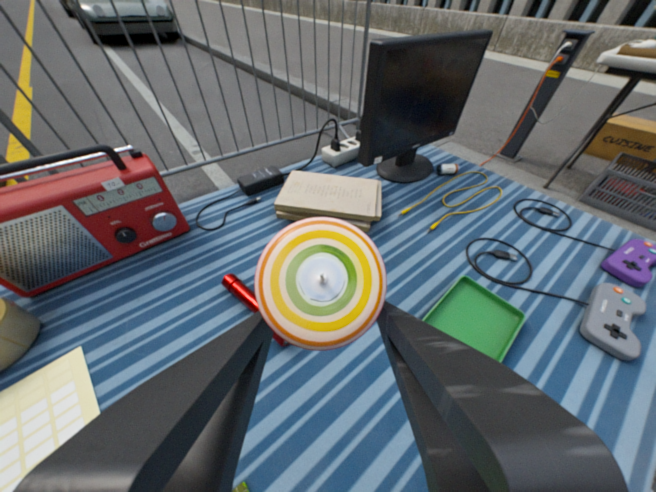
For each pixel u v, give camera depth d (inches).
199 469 2.77
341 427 10.82
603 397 11.92
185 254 17.37
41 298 14.77
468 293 15.57
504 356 12.41
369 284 3.30
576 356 13.21
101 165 14.83
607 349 13.19
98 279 15.78
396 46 16.05
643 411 11.59
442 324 14.08
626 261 16.77
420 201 22.39
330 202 19.03
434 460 2.74
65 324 13.71
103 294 15.04
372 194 19.89
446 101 22.66
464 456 2.76
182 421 2.08
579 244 19.07
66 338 13.19
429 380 2.53
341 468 9.91
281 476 9.72
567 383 12.30
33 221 12.65
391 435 10.68
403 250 18.17
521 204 22.45
